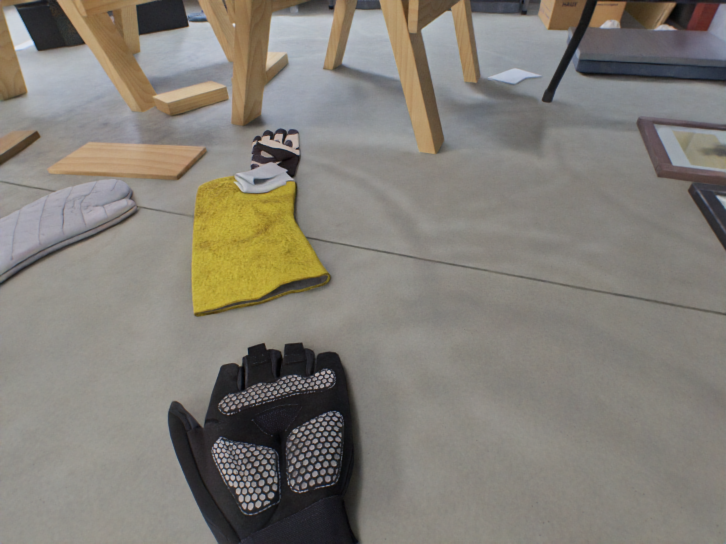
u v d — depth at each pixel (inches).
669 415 16.11
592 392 16.97
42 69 60.10
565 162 33.25
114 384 17.78
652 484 14.16
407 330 19.79
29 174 33.65
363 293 21.86
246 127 40.66
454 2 39.19
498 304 21.01
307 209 28.52
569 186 30.22
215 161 34.80
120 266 24.08
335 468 13.27
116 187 29.22
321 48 66.74
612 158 33.62
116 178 32.77
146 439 15.81
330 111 43.69
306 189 30.72
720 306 20.57
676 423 15.85
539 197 29.10
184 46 70.14
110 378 18.02
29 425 16.37
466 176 31.76
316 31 77.87
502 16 86.11
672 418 16.01
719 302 20.78
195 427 14.88
